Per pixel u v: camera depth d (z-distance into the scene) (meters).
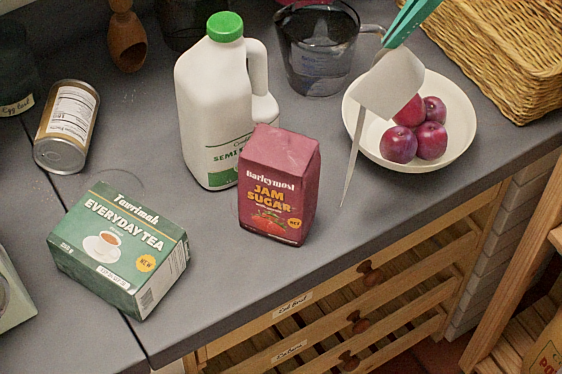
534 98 1.052
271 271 0.962
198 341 0.931
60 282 0.943
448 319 1.707
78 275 0.919
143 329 0.909
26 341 0.892
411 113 1.015
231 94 0.899
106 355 0.887
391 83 0.795
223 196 1.029
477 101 1.143
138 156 1.066
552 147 1.140
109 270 0.872
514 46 1.213
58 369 0.872
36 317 0.912
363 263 1.191
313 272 0.969
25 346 0.888
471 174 1.060
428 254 1.436
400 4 1.257
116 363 0.881
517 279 1.395
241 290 0.945
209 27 0.866
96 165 1.055
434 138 1.023
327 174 1.054
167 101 1.128
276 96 1.138
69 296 0.932
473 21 1.071
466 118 1.062
